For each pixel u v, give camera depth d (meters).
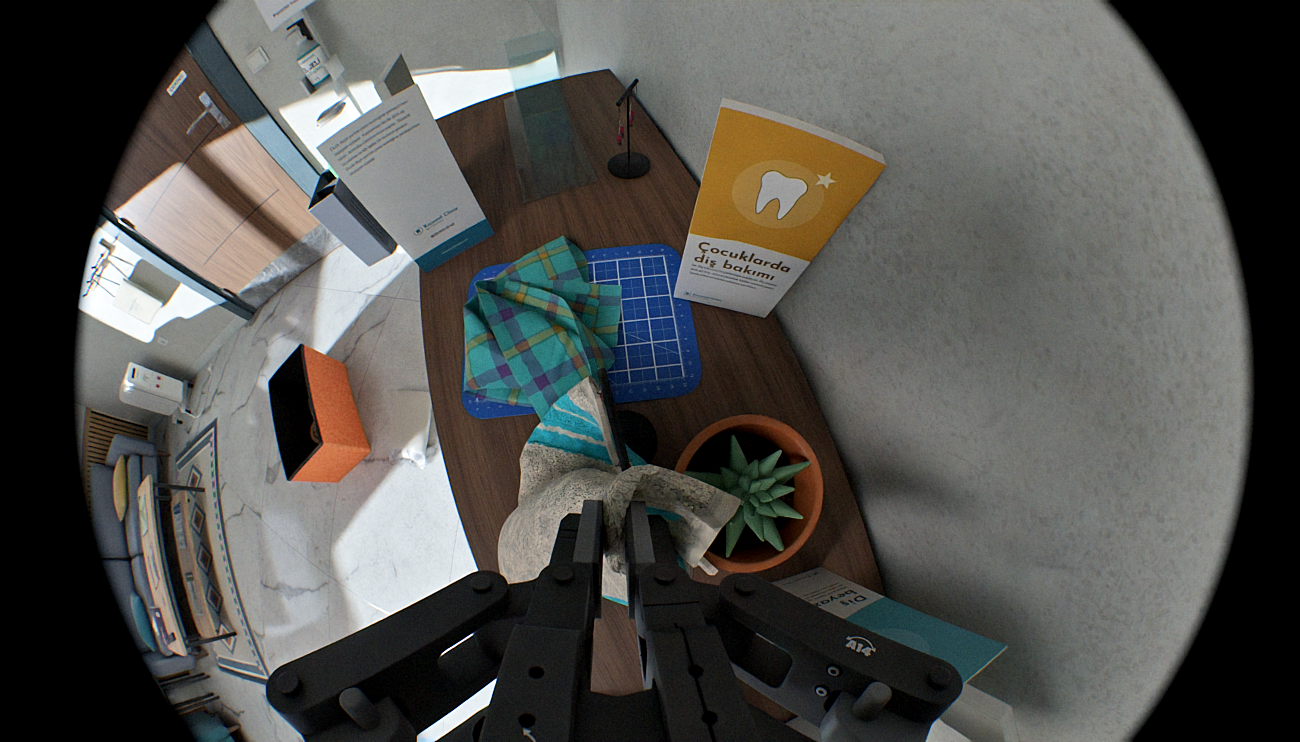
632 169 0.382
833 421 0.324
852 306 0.243
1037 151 0.064
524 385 0.281
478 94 0.881
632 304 0.331
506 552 0.185
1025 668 0.097
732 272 0.275
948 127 0.102
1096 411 0.073
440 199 0.261
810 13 0.124
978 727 0.077
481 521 0.269
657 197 0.375
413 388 0.998
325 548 0.798
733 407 0.312
